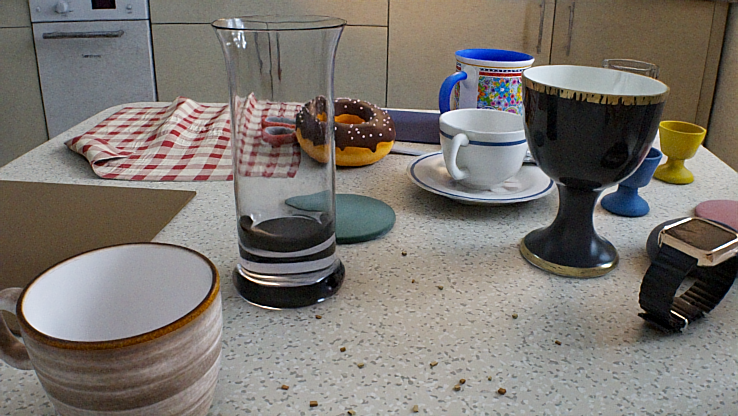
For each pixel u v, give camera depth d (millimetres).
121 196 530
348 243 464
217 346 257
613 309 384
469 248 461
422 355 339
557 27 1899
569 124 375
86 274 278
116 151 644
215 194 549
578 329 363
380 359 335
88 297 281
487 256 449
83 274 277
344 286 406
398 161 642
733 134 1831
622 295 400
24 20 2004
